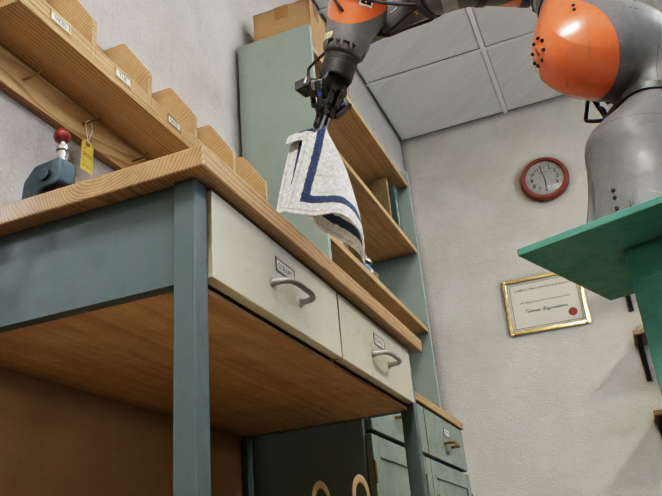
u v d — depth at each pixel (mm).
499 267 3985
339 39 1640
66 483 1216
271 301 1061
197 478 793
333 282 1302
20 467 1134
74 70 1403
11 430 1134
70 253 982
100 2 1704
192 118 1731
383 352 1440
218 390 1374
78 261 972
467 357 3879
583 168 4004
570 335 3722
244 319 1034
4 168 1292
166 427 1512
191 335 858
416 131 4402
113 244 959
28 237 1022
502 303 3910
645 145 1135
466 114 4282
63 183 1152
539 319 3803
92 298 941
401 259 3040
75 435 1261
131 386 1301
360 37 1644
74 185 987
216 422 1621
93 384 1271
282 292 1105
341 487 1754
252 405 1503
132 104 1512
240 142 2262
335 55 1644
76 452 1254
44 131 1415
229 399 1443
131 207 970
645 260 1124
